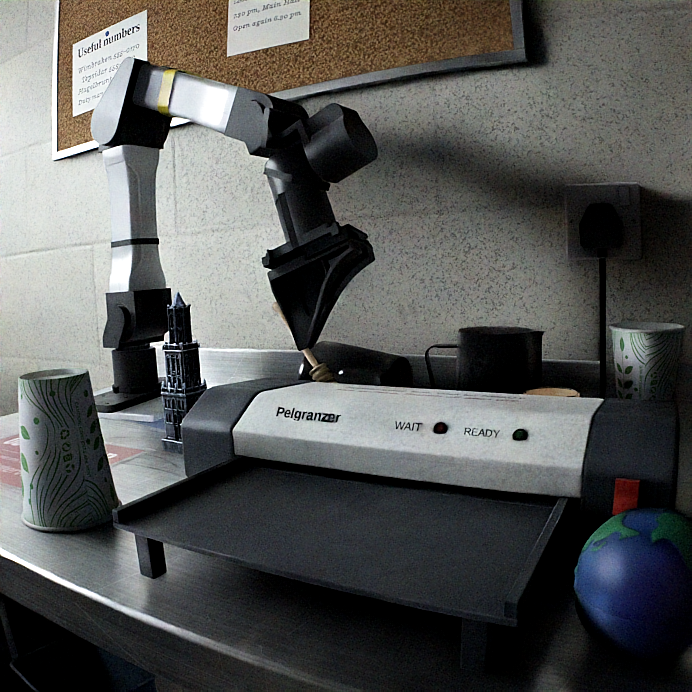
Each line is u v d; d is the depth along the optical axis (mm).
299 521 347
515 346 575
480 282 753
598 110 650
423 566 285
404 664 259
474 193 740
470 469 367
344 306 851
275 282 639
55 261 1159
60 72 1075
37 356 1233
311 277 631
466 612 243
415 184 776
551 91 673
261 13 835
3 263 1260
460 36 703
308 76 815
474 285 757
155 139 794
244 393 486
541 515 335
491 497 368
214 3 875
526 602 245
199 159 943
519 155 705
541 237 707
